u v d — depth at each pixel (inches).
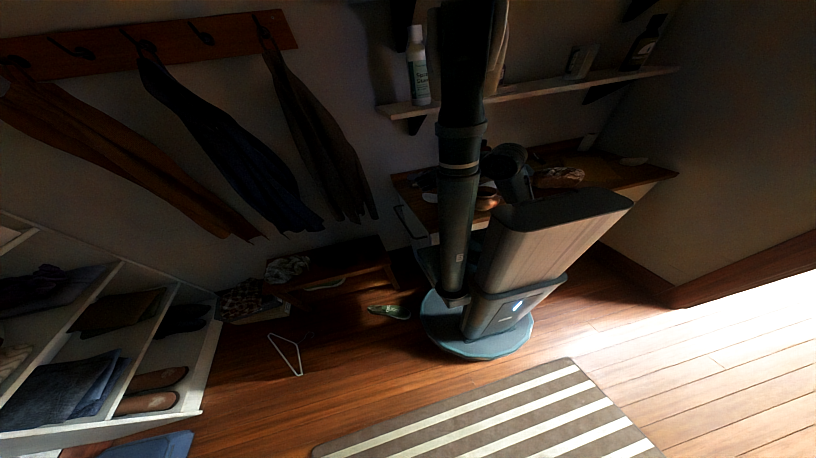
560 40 31.29
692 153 36.54
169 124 27.88
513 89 29.39
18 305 32.76
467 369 44.40
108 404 32.80
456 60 6.69
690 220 40.34
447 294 23.54
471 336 37.57
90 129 24.16
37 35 19.86
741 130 31.25
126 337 41.17
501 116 38.52
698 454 32.88
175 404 40.82
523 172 20.99
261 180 31.53
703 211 38.28
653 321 47.72
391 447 36.75
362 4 23.74
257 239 47.49
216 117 25.76
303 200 42.33
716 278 39.86
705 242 39.76
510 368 43.77
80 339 41.86
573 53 28.74
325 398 43.11
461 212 12.28
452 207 11.99
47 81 22.58
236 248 48.08
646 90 38.35
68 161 28.34
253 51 24.06
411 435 37.64
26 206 31.29
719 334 44.56
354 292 61.54
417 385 43.19
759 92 28.76
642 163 39.25
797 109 26.96
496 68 8.30
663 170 37.55
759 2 26.30
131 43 21.54
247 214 41.70
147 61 21.31
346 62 27.32
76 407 30.99
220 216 39.56
